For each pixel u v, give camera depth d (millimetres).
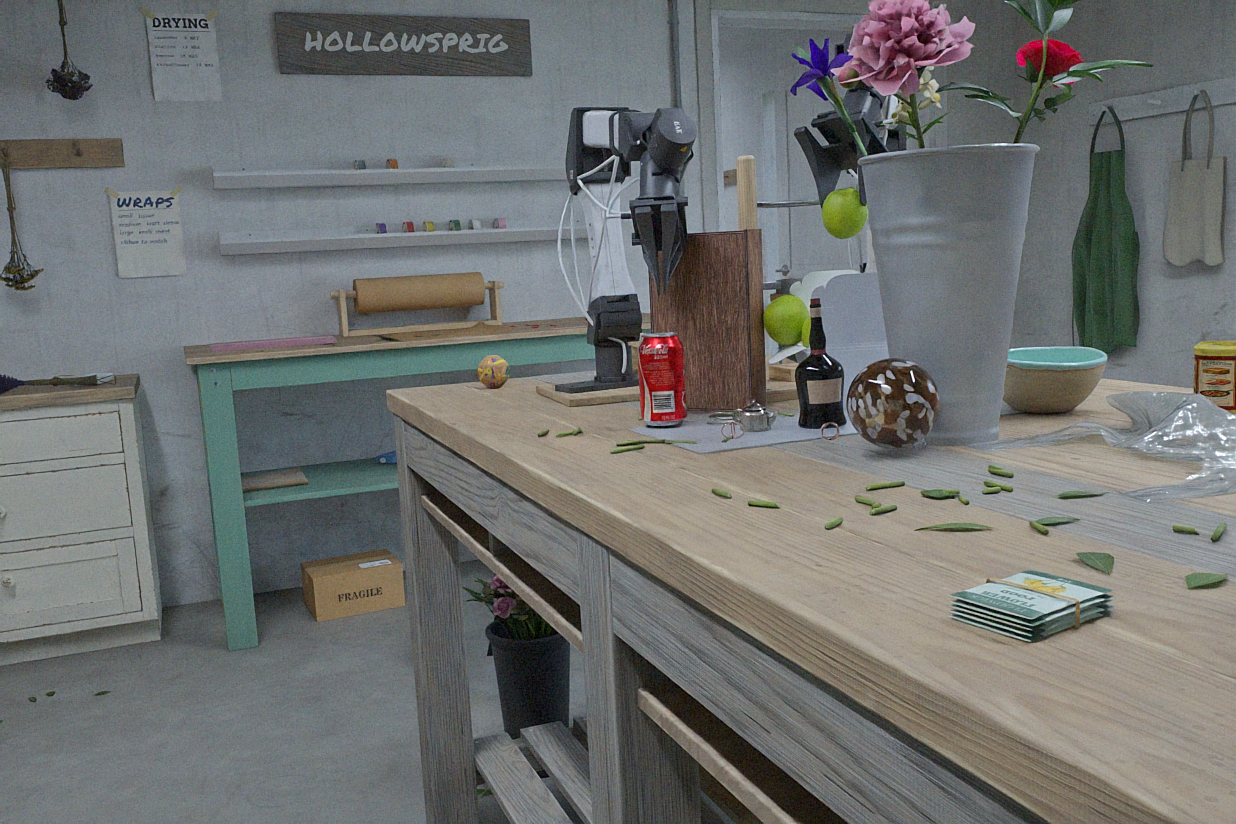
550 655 2359
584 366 4267
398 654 3223
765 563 822
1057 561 789
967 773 572
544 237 4058
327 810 2318
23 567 3231
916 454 1205
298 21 3717
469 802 2131
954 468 1123
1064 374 1373
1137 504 939
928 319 1216
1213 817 439
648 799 1096
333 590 3565
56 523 3249
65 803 2410
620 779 1082
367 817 2279
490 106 4011
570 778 2023
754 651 785
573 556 1149
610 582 1053
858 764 671
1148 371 4337
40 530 3235
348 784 2429
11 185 3480
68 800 2423
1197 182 3982
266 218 3773
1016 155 1172
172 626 3590
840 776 692
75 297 3585
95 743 2714
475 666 3096
